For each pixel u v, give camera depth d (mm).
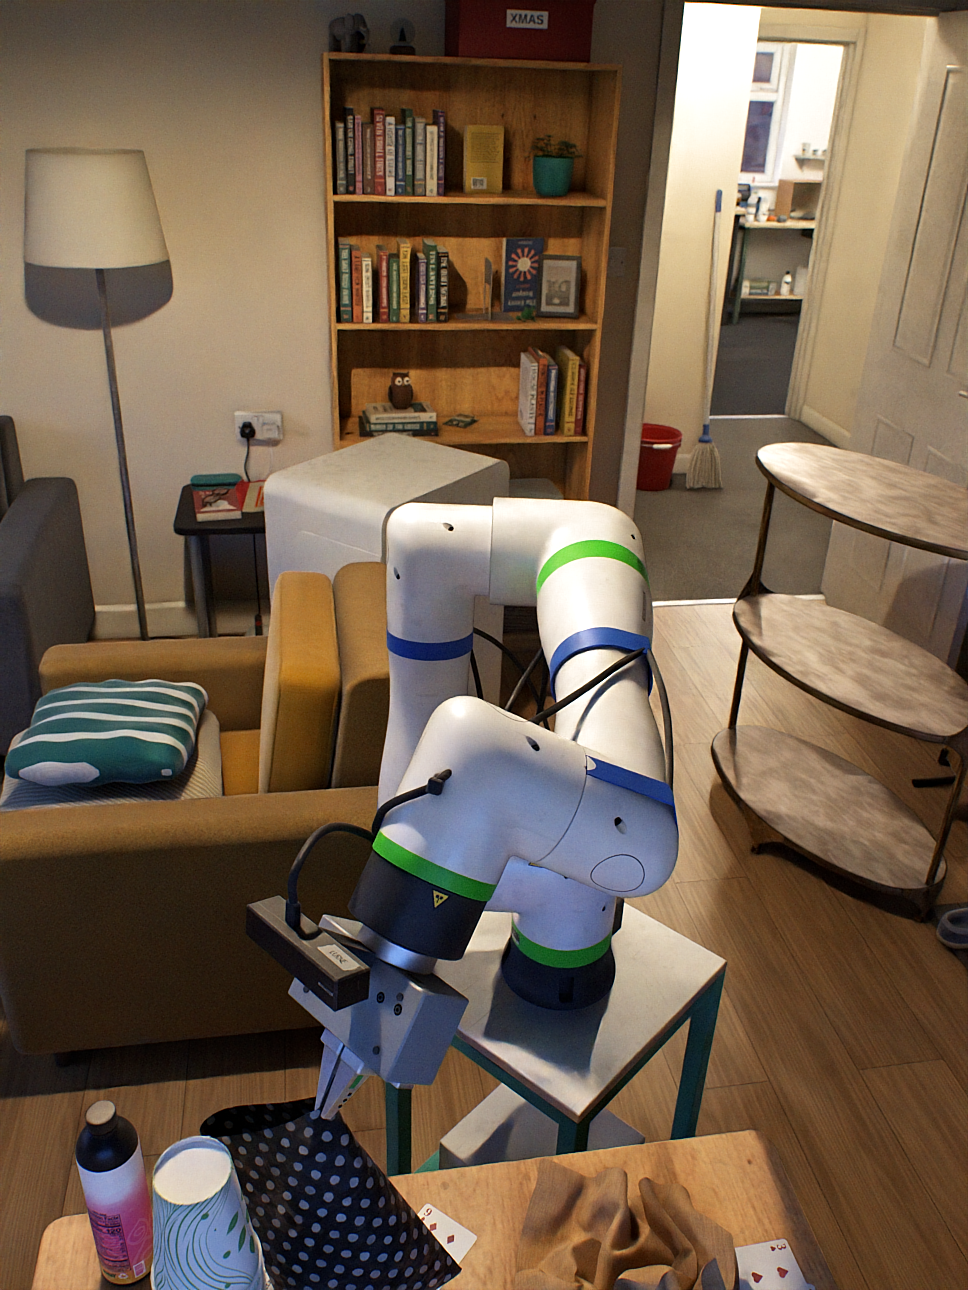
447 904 811
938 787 3070
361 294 3074
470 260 3307
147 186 2865
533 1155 1613
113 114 2982
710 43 4574
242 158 3089
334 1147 853
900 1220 1882
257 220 3172
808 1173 1959
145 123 3006
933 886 2518
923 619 3418
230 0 2904
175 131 3028
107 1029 1999
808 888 2663
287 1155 855
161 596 3665
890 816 2751
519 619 3644
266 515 2642
